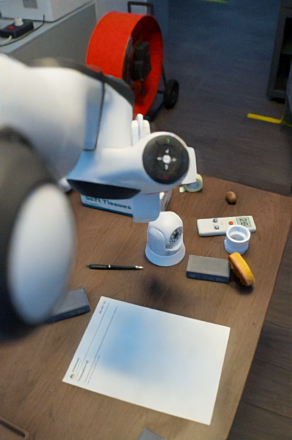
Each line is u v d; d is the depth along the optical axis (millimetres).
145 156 523
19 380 768
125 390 751
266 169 2376
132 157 530
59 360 798
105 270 958
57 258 191
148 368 781
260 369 1512
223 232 1018
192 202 1117
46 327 852
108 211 1101
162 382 760
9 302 167
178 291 910
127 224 1064
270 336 1610
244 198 1123
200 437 685
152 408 725
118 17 2223
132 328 846
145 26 2515
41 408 728
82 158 547
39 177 190
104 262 976
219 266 926
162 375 770
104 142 546
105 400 738
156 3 3417
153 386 755
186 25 4153
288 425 1355
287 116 2798
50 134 301
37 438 689
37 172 192
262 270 944
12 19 2380
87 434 694
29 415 719
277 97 2885
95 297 905
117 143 555
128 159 532
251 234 1026
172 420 708
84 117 393
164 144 529
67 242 201
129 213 1081
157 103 2961
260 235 1023
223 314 864
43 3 2212
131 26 2153
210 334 830
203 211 1091
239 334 828
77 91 386
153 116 2738
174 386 754
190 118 2800
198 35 3935
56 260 190
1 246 161
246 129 2686
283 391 1445
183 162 541
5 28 2135
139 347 814
